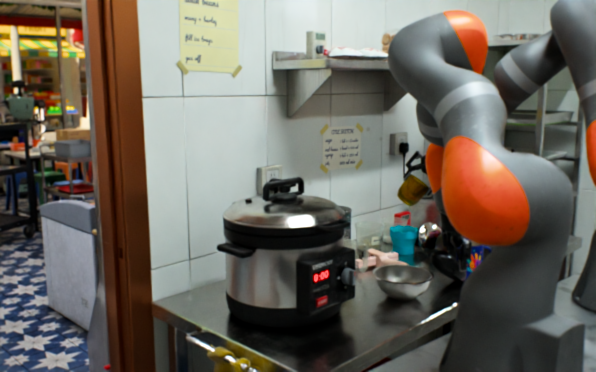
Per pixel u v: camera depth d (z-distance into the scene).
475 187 1.017
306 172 1.936
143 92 1.464
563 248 1.066
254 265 1.336
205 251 1.669
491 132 1.090
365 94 2.112
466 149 1.071
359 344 1.294
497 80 1.677
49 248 3.563
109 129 1.460
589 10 1.468
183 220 1.600
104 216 1.543
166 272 1.582
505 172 1.018
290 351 1.260
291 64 1.706
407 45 1.268
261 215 1.329
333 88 1.981
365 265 1.739
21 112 7.272
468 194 1.019
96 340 2.160
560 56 1.608
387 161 2.265
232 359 1.256
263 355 1.244
